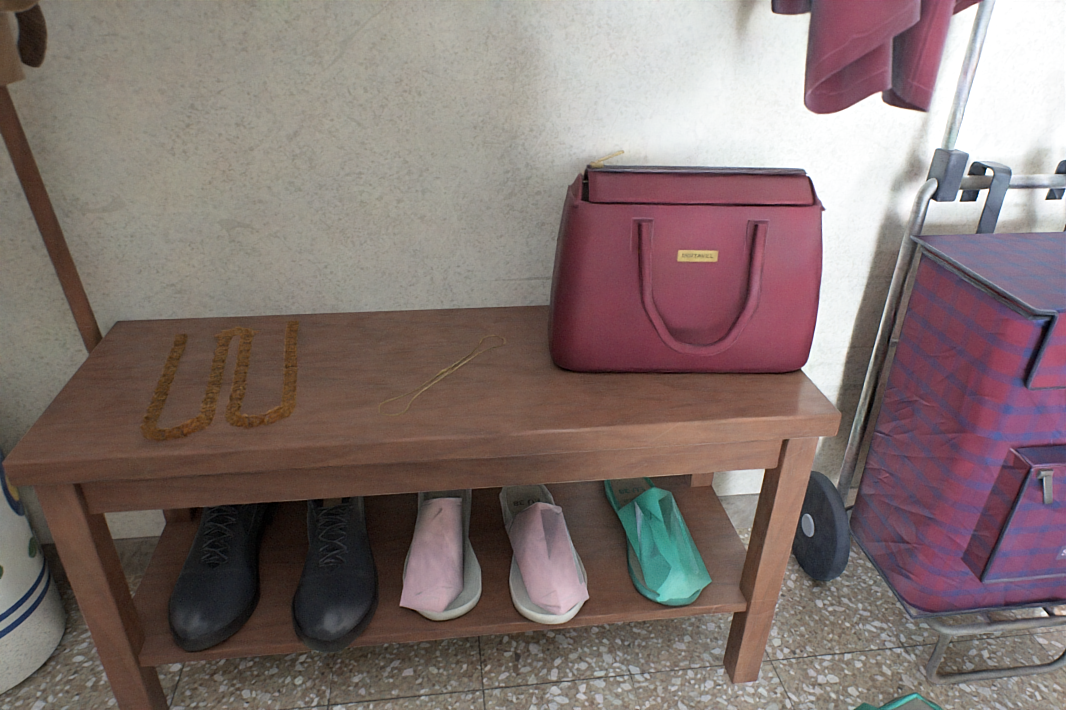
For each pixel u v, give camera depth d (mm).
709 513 1070
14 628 927
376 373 824
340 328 919
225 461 701
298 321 933
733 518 1244
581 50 860
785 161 958
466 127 885
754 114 923
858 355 1124
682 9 853
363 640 868
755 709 957
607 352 817
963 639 1062
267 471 739
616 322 800
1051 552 853
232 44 810
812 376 1132
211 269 928
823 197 990
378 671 995
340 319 941
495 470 775
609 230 759
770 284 786
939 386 864
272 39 812
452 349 877
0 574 895
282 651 860
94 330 898
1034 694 985
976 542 867
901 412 939
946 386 852
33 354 951
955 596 932
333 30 816
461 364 843
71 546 739
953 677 993
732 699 969
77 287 870
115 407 753
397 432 725
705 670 1007
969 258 826
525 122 891
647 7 847
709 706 959
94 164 850
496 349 879
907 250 930
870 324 1099
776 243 769
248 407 759
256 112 846
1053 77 951
